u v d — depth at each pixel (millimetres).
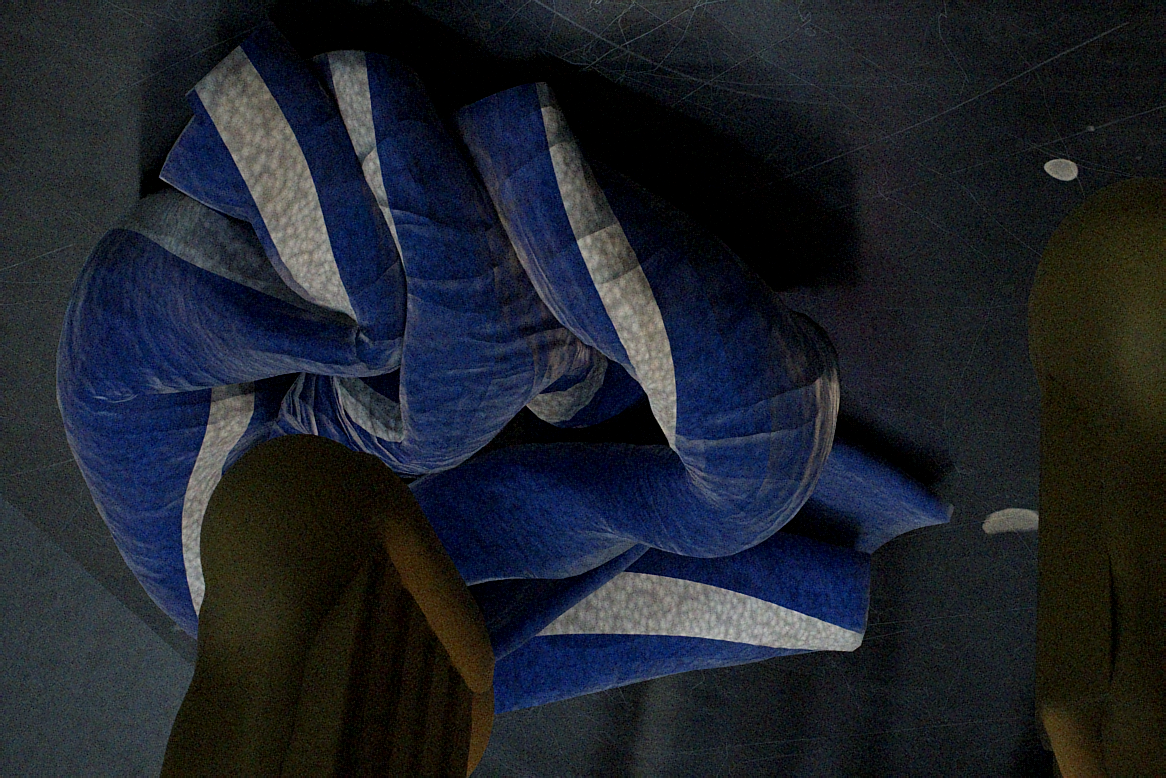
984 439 377
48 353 444
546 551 353
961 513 404
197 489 374
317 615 181
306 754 173
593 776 600
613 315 312
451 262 315
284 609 181
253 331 330
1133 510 153
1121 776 143
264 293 333
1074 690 146
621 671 395
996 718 488
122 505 371
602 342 316
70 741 929
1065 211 312
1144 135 292
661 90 311
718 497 336
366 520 185
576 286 312
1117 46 278
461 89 324
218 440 367
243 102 307
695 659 401
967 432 376
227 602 183
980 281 333
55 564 971
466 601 198
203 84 304
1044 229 317
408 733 183
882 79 296
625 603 391
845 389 374
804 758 544
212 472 375
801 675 495
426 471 351
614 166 331
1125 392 158
